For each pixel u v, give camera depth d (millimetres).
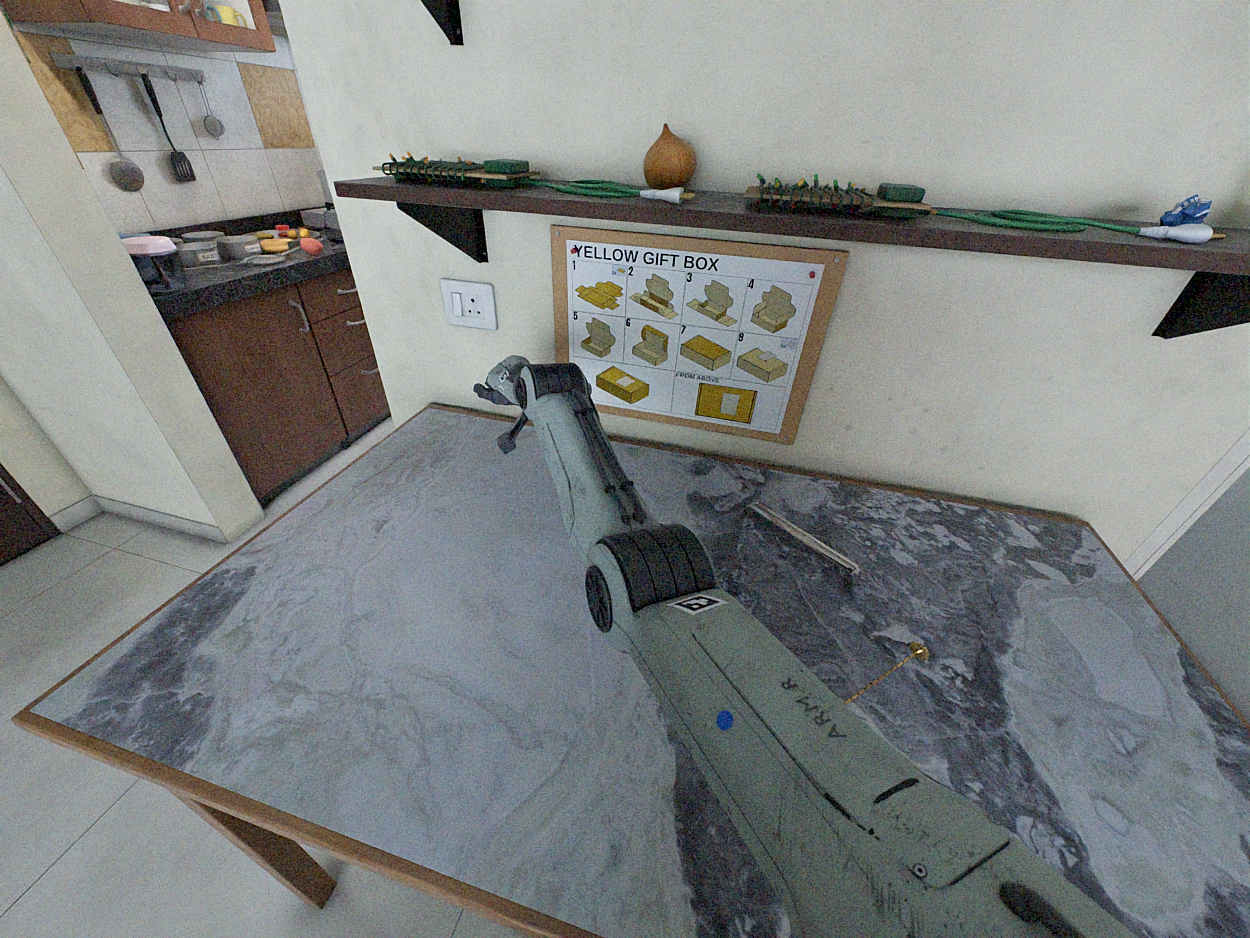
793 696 244
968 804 189
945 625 636
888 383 812
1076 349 713
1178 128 564
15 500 1607
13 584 1547
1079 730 528
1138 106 563
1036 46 558
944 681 570
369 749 483
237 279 1592
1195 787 485
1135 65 546
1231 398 696
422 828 431
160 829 1037
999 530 799
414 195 611
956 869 165
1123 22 532
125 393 1402
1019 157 614
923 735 517
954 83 593
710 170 711
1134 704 555
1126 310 672
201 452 1583
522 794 456
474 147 780
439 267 914
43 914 921
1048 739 518
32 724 491
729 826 442
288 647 572
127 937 900
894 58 595
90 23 1377
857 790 198
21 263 1215
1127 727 533
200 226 1963
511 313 928
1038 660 598
